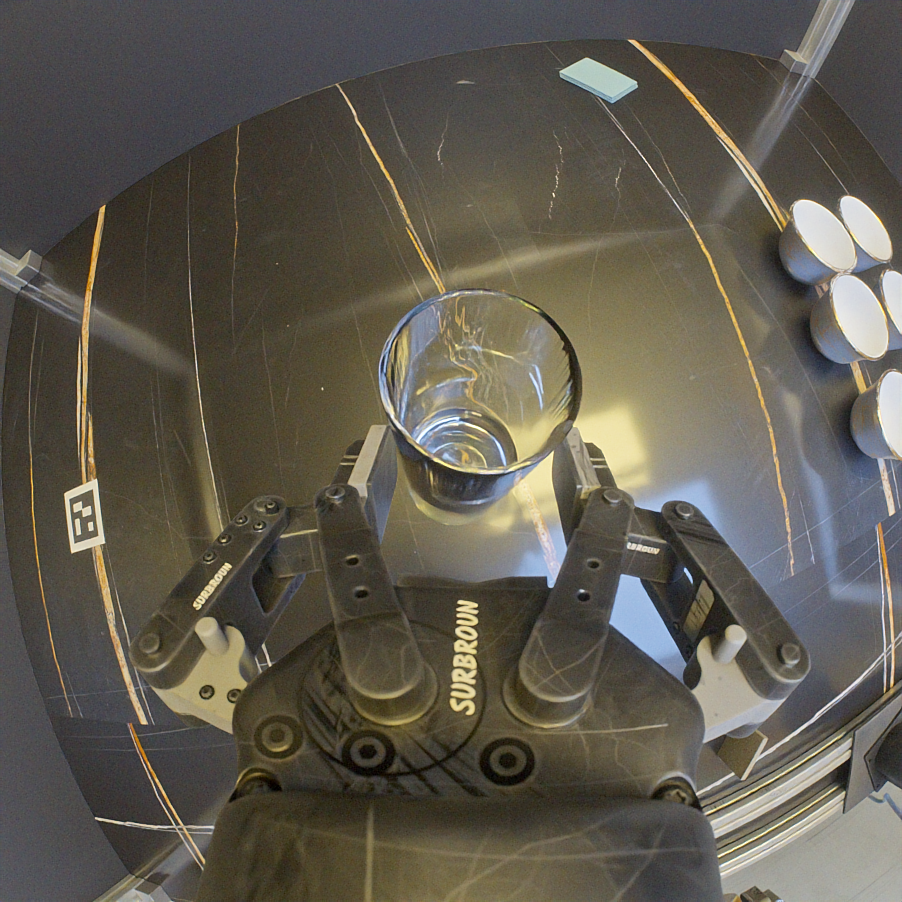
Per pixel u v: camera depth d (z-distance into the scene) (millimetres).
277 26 337
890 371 279
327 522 106
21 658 385
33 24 123
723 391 366
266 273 426
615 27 419
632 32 427
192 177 469
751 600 79
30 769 298
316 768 56
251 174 454
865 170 380
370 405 394
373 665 64
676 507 105
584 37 443
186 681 73
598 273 392
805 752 301
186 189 466
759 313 371
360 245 419
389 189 427
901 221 364
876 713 266
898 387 290
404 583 92
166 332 432
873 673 302
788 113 404
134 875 339
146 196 477
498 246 405
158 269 448
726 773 312
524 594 88
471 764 57
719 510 353
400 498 381
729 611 78
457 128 433
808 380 357
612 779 53
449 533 373
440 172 424
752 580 84
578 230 400
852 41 255
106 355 440
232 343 419
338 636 69
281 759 56
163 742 369
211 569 91
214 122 454
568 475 130
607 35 437
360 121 449
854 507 334
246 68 386
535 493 371
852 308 323
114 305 451
